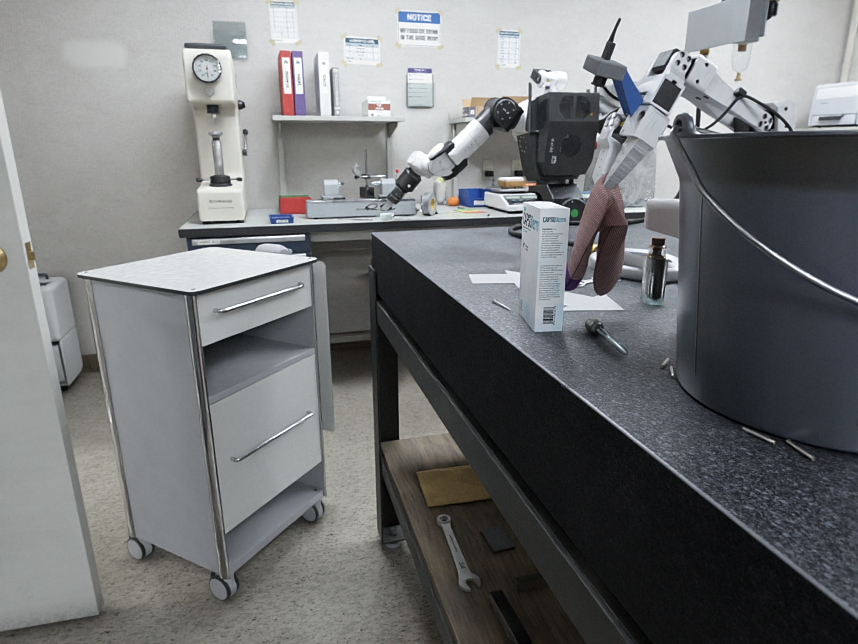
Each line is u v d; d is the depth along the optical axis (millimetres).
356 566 1672
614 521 479
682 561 399
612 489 479
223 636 1434
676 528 402
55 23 2667
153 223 3011
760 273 421
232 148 2651
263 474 1578
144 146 2903
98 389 2901
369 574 1641
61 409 1344
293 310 1602
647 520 435
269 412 1567
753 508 359
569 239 1394
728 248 440
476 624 1047
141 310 1384
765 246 389
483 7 3166
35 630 1454
